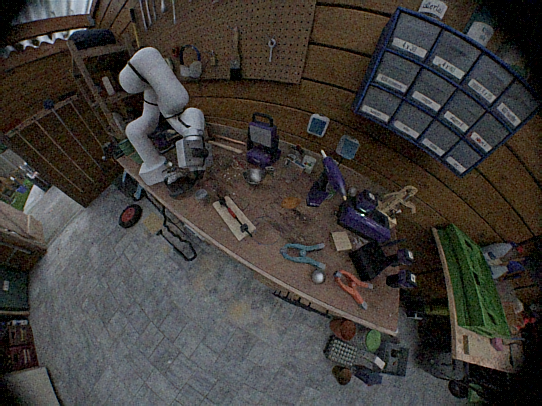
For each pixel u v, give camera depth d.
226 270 1.122
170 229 1.317
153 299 0.880
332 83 0.322
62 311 0.513
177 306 0.884
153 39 0.359
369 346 0.597
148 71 0.187
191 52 0.397
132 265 1.023
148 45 0.395
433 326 0.521
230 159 0.636
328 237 0.407
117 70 0.658
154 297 0.892
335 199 0.514
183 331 0.769
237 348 0.739
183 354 0.657
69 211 1.278
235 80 0.441
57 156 0.753
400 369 0.447
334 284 0.316
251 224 0.410
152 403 0.350
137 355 0.562
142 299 0.857
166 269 1.062
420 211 0.406
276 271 0.339
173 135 0.803
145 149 0.400
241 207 0.461
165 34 0.331
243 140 0.726
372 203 0.334
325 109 0.407
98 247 1.051
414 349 0.542
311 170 0.582
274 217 0.444
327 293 0.302
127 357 0.525
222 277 1.082
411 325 0.701
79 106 0.754
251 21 0.238
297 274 0.335
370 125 0.351
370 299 0.281
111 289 0.832
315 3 0.140
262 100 0.506
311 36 0.231
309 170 0.587
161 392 0.427
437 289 0.559
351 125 0.395
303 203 0.489
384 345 0.603
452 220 0.299
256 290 1.034
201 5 0.208
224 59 0.391
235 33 0.281
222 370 0.622
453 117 0.108
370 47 0.177
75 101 0.679
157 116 0.397
